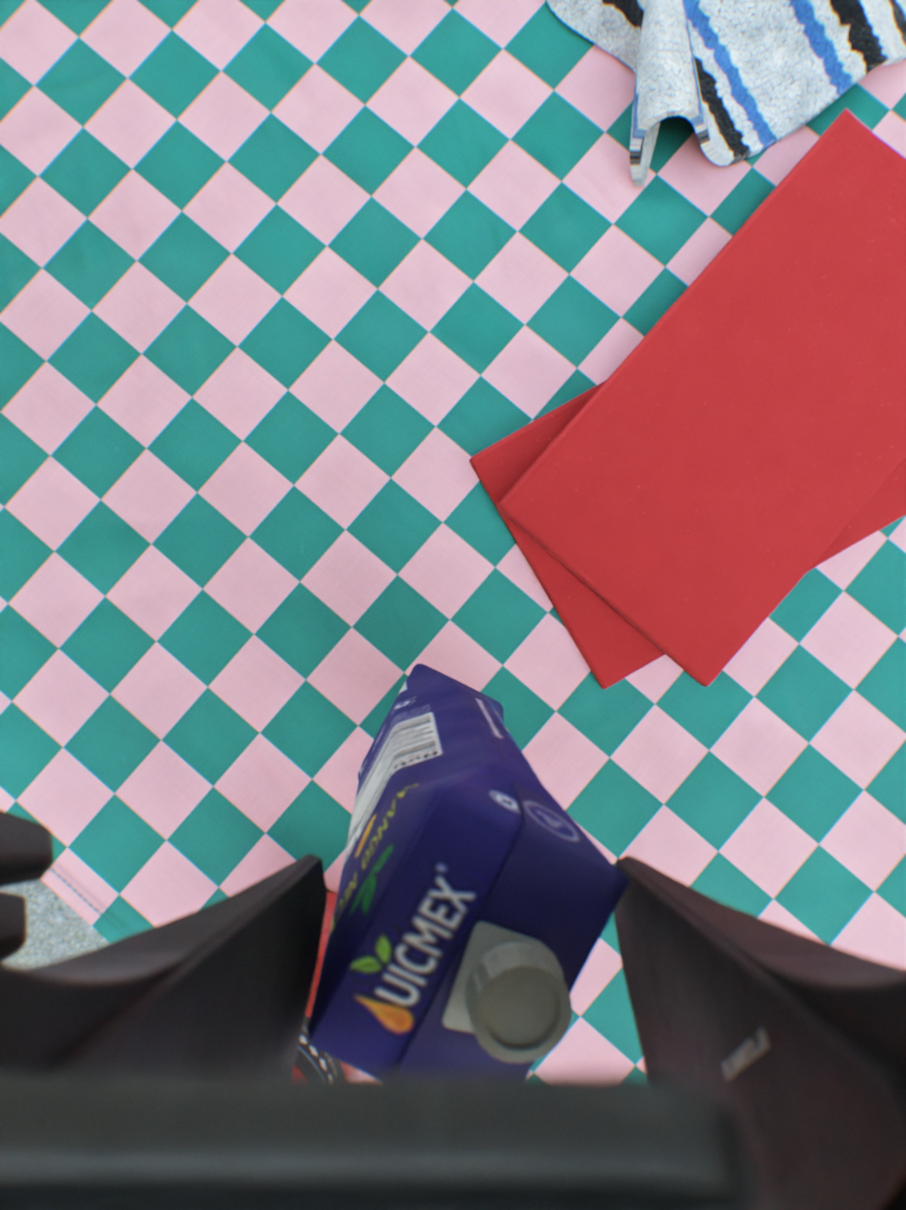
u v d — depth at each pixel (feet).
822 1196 0.222
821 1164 0.222
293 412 1.083
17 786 1.057
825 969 0.254
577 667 1.058
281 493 1.076
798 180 1.024
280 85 1.110
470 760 0.521
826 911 1.036
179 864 1.049
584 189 1.096
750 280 1.019
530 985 0.402
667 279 1.088
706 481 1.004
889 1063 0.192
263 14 1.116
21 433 1.085
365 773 0.748
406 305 1.089
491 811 0.422
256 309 1.091
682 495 1.003
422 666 0.913
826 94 1.053
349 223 1.097
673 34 0.933
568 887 0.424
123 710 1.062
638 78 0.969
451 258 1.093
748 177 1.095
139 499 1.078
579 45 1.108
